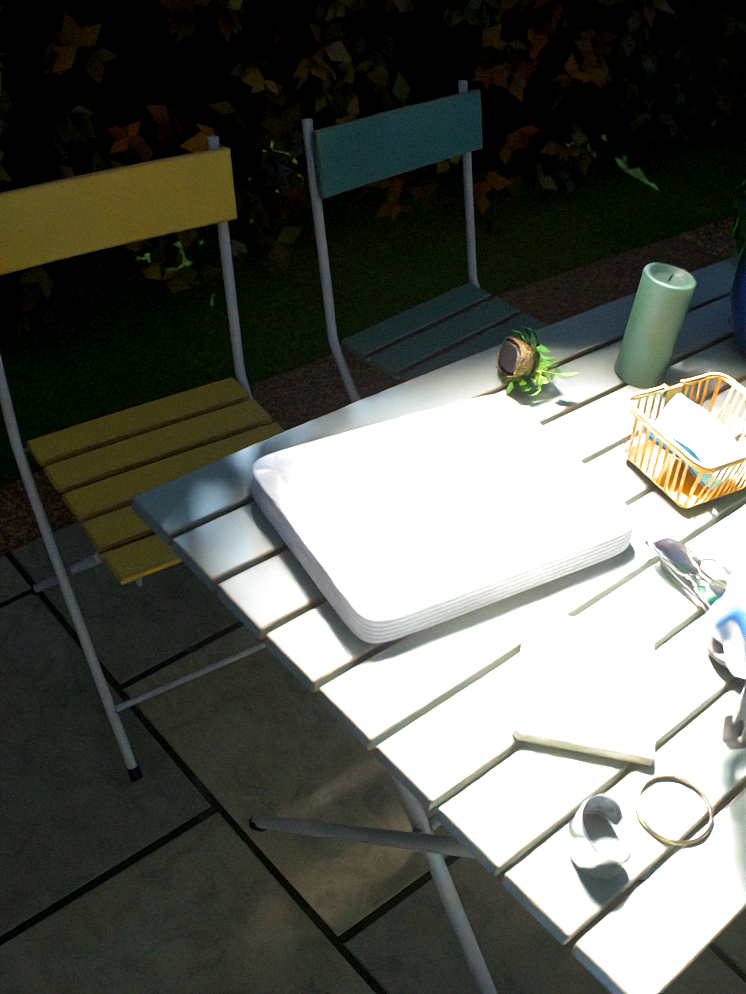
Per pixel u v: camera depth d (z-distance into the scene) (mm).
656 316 1199
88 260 2484
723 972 1537
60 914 1480
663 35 3311
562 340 1335
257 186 2844
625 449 1158
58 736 1691
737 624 768
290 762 1711
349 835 1330
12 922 1463
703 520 1116
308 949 1495
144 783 1651
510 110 3044
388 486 1035
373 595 931
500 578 966
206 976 1447
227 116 2219
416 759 860
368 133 1558
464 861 1623
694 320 1423
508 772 861
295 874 1575
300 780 1690
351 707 888
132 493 1424
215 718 1752
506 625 974
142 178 1356
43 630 1838
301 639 933
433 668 928
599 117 3430
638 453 1175
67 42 1851
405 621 931
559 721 888
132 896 1516
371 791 1691
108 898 1508
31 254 1318
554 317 2802
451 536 996
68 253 1349
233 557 993
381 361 1713
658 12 3196
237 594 961
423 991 1470
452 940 1529
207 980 1443
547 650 941
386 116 1570
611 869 789
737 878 815
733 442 1127
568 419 1212
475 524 1012
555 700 903
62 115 2013
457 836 828
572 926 772
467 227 1873
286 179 2590
